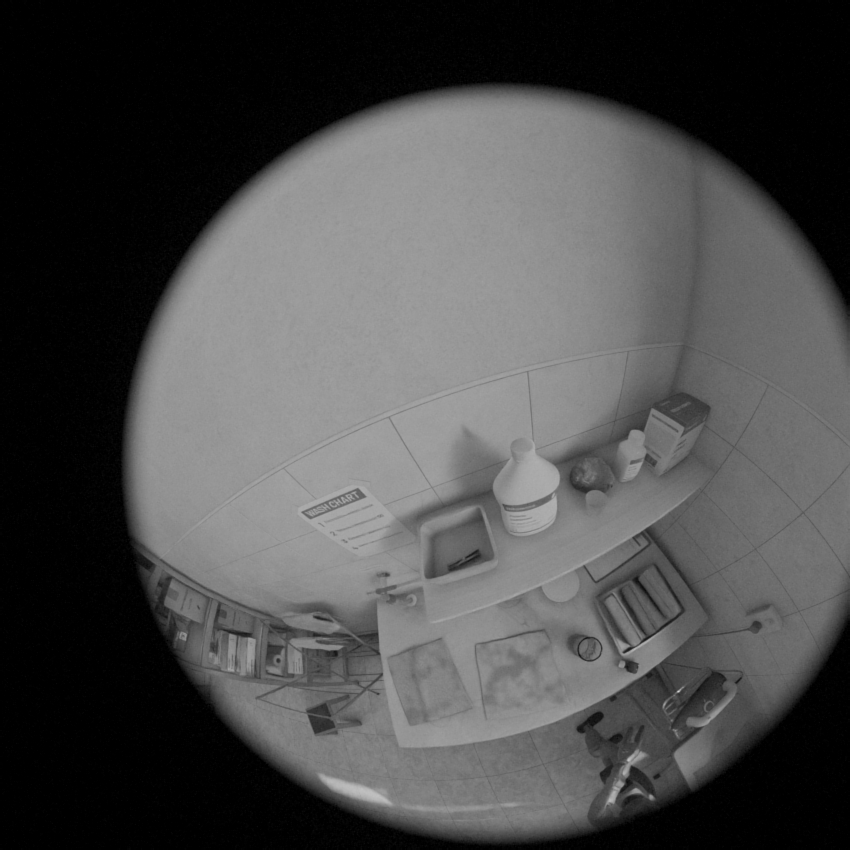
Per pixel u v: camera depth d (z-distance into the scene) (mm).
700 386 392
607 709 708
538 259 211
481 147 79
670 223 171
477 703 423
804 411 147
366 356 229
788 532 207
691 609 484
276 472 263
